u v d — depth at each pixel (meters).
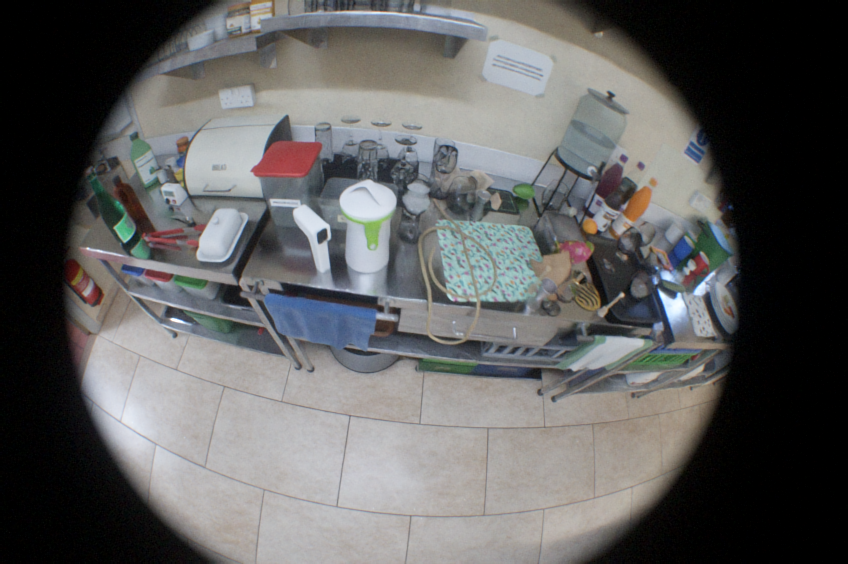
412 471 1.197
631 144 0.799
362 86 0.814
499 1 0.523
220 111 0.871
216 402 1.255
